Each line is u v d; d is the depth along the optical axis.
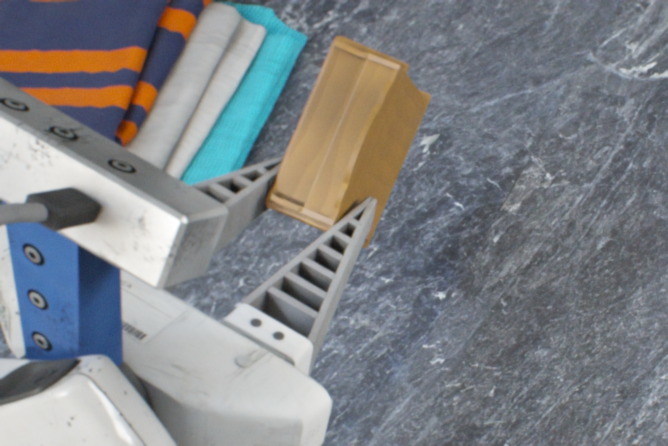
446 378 0.650
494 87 0.705
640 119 0.698
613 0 0.722
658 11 0.720
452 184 0.686
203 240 0.344
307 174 0.524
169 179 0.348
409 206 0.682
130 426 0.342
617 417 0.643
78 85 0.677
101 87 0.673
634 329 0.658
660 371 0.651
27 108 0.346
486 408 0.645
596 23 0.718
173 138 0.671
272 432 0.431
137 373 0.417
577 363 0.653
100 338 0.388
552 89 0.704
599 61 0.710
